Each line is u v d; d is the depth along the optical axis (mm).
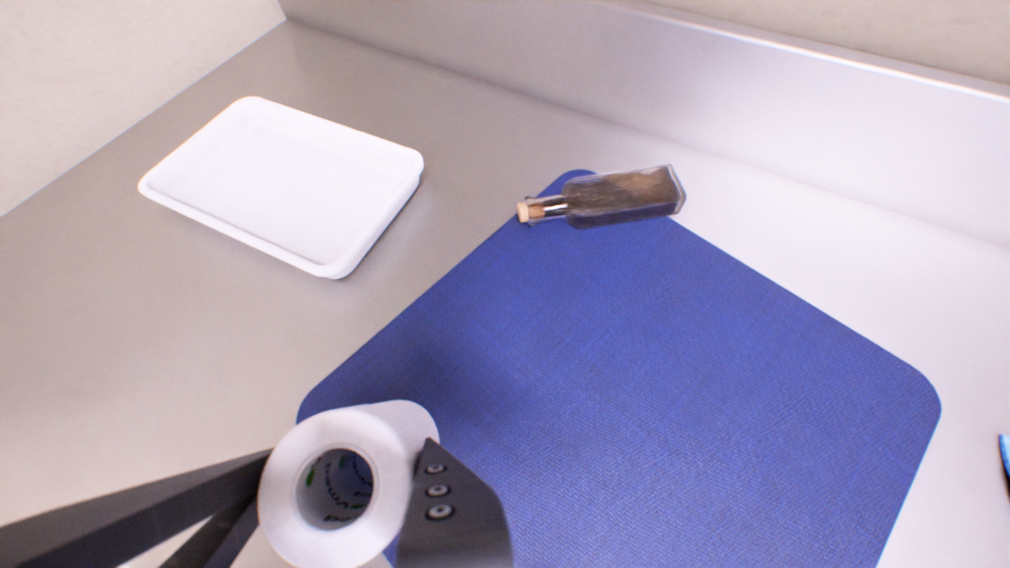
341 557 106
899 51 262
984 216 289
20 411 264
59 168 394
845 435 237
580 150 365
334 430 113
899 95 257
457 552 62
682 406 249
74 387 271
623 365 263
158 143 390
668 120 351
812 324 272
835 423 241
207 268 315
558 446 240
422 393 258
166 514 85
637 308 283
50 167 388
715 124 333
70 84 377
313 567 105
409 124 391
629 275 296
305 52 458
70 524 73
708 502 223
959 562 207
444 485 88
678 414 246
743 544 213
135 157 381
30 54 348
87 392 269
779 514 219
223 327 289
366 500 135
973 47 244
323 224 328
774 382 254
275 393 264
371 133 386
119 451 249
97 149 414
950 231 308
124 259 322
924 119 261
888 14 251
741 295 285
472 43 388
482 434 245
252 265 315
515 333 277
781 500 222
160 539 83
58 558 65
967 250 299
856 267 295
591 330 276
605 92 360
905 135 273
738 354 264
